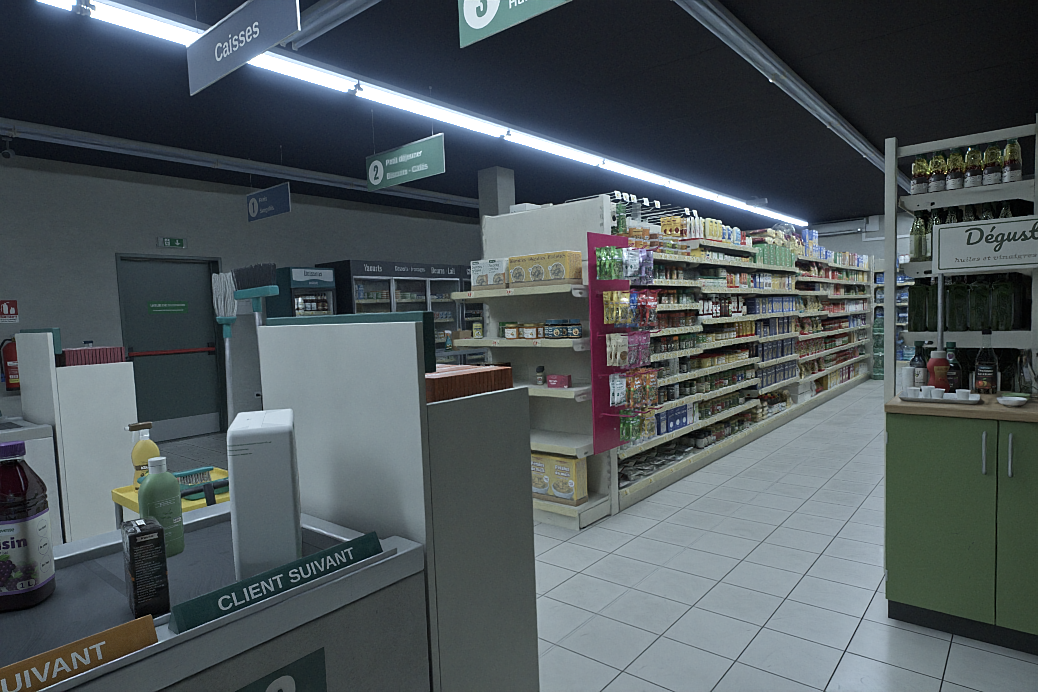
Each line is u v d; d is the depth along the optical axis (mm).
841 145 6501
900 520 2407
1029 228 2464
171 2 3119
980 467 2231
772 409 6349
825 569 2989
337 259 8376
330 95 4485
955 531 2295
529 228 4128
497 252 4329
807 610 2600
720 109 5145
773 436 6004
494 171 6818
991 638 2300
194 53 2666
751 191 8952
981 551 2249
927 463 2335
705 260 4909
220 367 7320
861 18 3588
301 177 6591
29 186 5802
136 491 2387
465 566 1257
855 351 9391
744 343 5852
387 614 1093
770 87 4669
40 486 1021
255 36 2334
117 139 5281
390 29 3491
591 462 3954
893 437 2400
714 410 5210
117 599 1016
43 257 5891
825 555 3153
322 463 1386
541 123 5338
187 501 2260
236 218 7306
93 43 3537
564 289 3542
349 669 1033
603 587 2884
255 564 1050
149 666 797
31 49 3586
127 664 781
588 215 3822
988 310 2654
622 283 3825
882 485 4299
